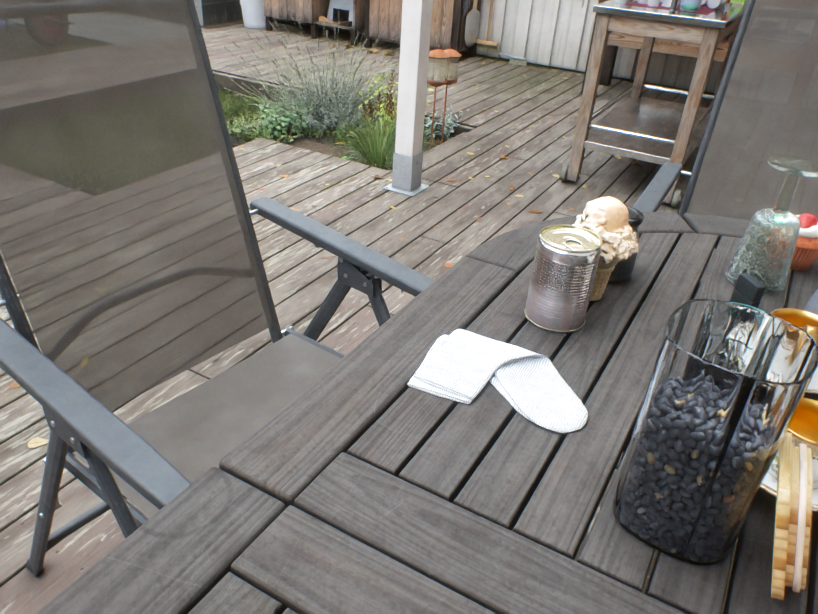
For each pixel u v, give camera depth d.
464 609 0.491
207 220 1.244
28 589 1.326
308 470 0.600
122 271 1.133
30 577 1.348
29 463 1.608
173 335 1.214
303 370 1.286
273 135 4.012
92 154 1.077
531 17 5.780
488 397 0.704
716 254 1.036
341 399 0.687
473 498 0.585
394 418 0.668
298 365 1.299
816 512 0.607
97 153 1.083
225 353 2.027
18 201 0.996
